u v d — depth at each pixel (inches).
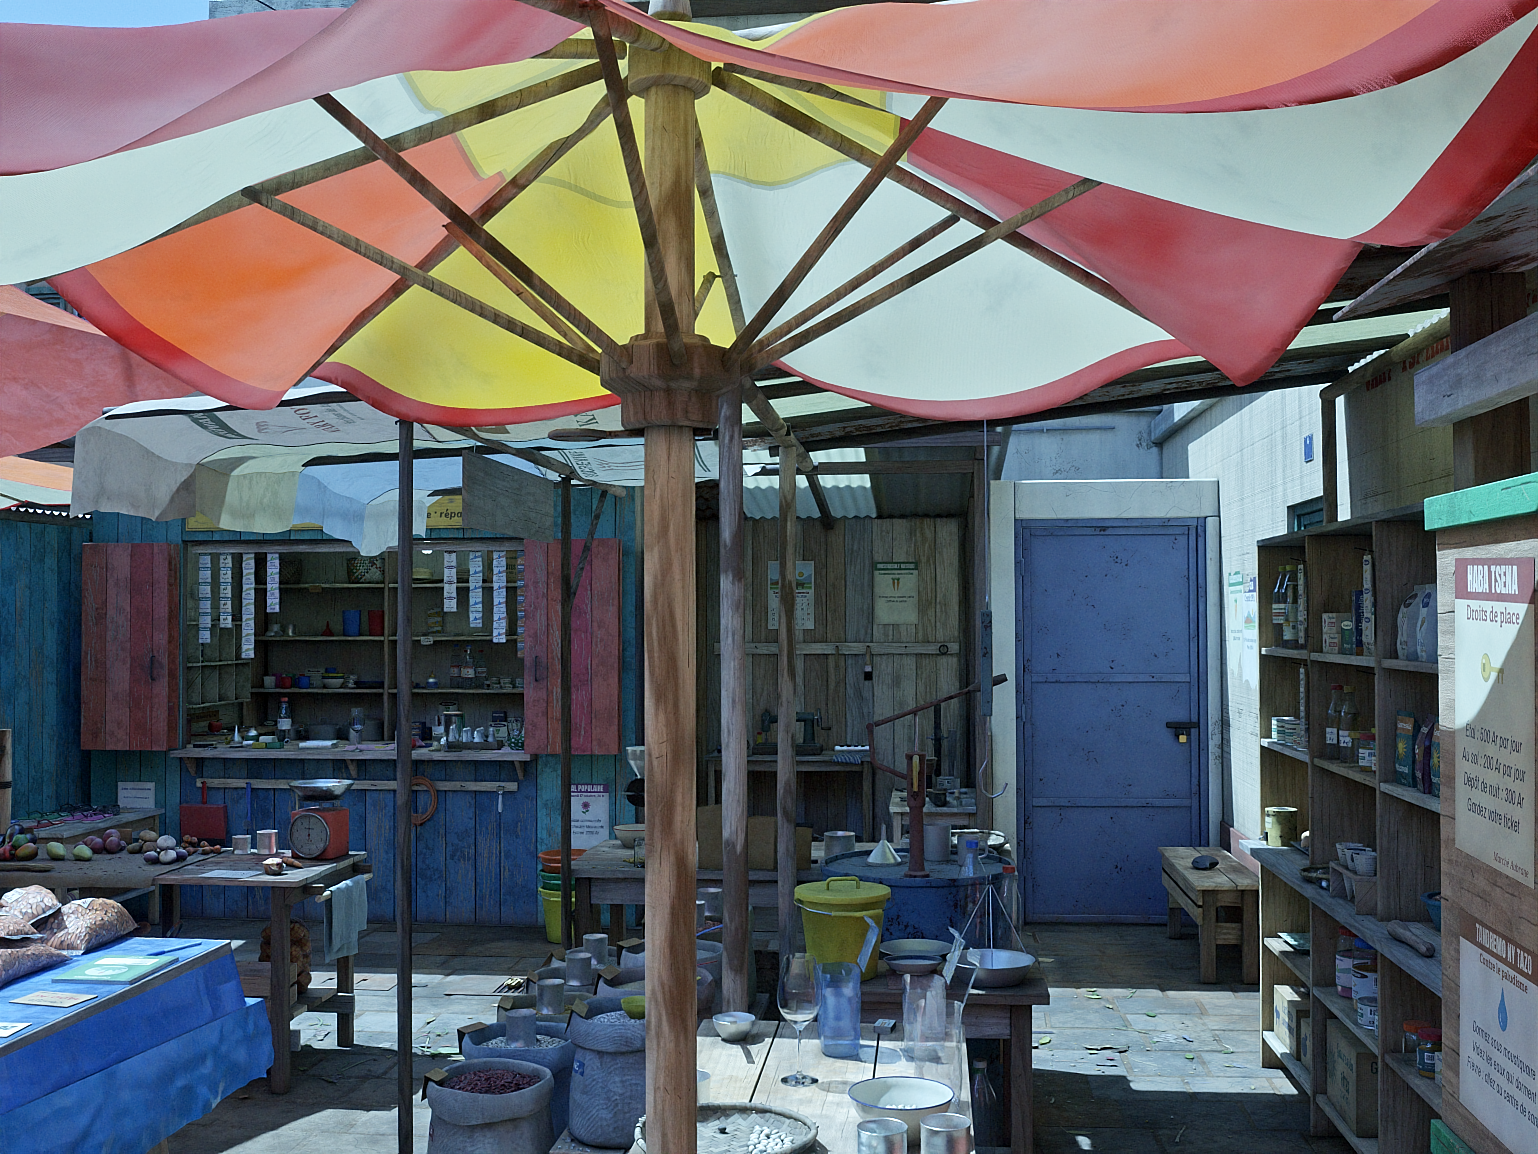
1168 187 49.24
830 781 385.80
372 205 59.59
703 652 390.25
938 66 39.67
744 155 63.30
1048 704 310.28
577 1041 135.58
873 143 62.80
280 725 334.15
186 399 137.96
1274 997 207.41
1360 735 165.13
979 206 66.92
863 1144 88.46
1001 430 295.55
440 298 73.79
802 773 386.60
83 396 154.63
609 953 191.22
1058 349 75.38
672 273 55.11
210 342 65.42
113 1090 101.58
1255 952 256.89
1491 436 61.14
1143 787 307.78
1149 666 308.43
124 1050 104.15
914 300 71.42
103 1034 102.12
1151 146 45.86
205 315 63.12
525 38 42.19
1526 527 54.01
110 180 48.95
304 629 401.35
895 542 386.00
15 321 156.53
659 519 54.85
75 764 321.94
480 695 395.83
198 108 32.82
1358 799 181.60
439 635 385.53
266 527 177.90
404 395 80.02
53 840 277.34
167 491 154.00
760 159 63.28
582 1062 134.97
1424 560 154.44
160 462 152.11
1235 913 288.13
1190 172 46.41
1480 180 36.95
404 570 134.40
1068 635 310.31
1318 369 207.04
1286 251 55.82
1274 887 209.61
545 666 303.47
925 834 181.04
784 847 188.16
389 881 312.93
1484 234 52.81
